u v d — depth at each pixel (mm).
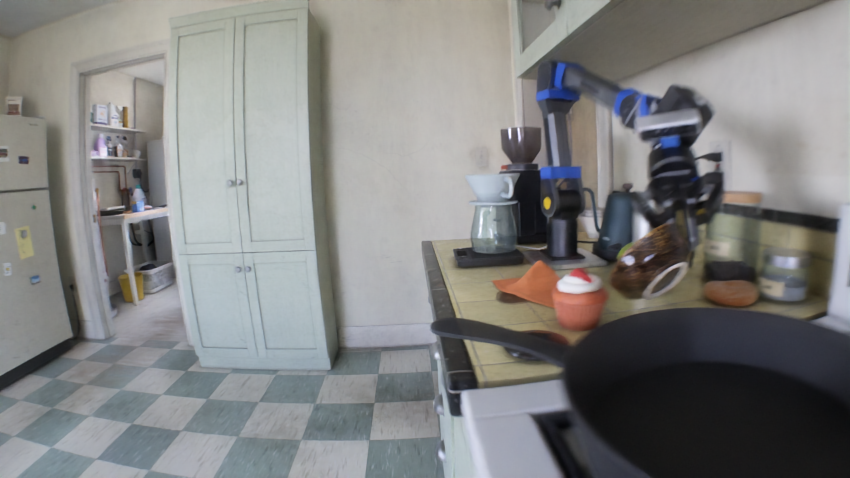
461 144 2407
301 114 1979
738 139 680
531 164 1069
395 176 2401
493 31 2338
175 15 2155
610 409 258
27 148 1775
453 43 2330
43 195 1938
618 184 1226
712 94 743
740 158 680
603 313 537
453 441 826
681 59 834
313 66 2083
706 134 782
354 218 2411
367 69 2311
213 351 2090
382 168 2389
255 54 1926
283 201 2032
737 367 280
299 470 1319
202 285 2048
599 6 607
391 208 2422
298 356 2130
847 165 426
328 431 1592
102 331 2346
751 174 653
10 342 1539
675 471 182
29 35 2024
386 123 2359
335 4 2245
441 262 916
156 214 3677
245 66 1930
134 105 3914
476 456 270
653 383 283
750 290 490
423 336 2514
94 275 2323
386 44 2301
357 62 2301
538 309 576
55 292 2002
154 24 2147
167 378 1939
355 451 1459
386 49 2305
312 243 2062
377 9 2269
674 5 548
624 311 536
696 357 305
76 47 2096
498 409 324
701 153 807
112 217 3074
